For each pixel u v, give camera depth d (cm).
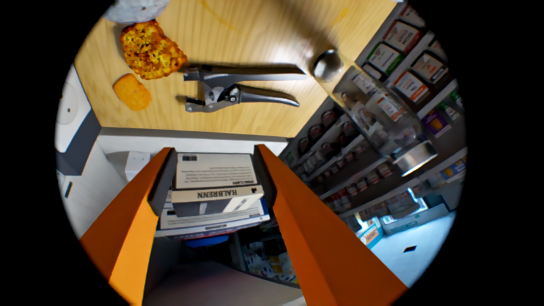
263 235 282.7
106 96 16.3
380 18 17.0
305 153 188.3
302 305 17.4
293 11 15.2
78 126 12.9
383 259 506.5
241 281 41.8
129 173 24.4
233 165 35.3
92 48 11.2
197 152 33.4
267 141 38.3
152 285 42.1
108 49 12.1
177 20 12.9
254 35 16.9
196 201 26.6
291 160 200.2
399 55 82.0
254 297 26.3
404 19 74.5
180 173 28.5
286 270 214.7
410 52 76.6
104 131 21.7
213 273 65.7
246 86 23.2
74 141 13.0
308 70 23.4
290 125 34.8
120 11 6.8
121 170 30.4
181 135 28.9
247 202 36.3
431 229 491.3
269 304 21.4
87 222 16.9
